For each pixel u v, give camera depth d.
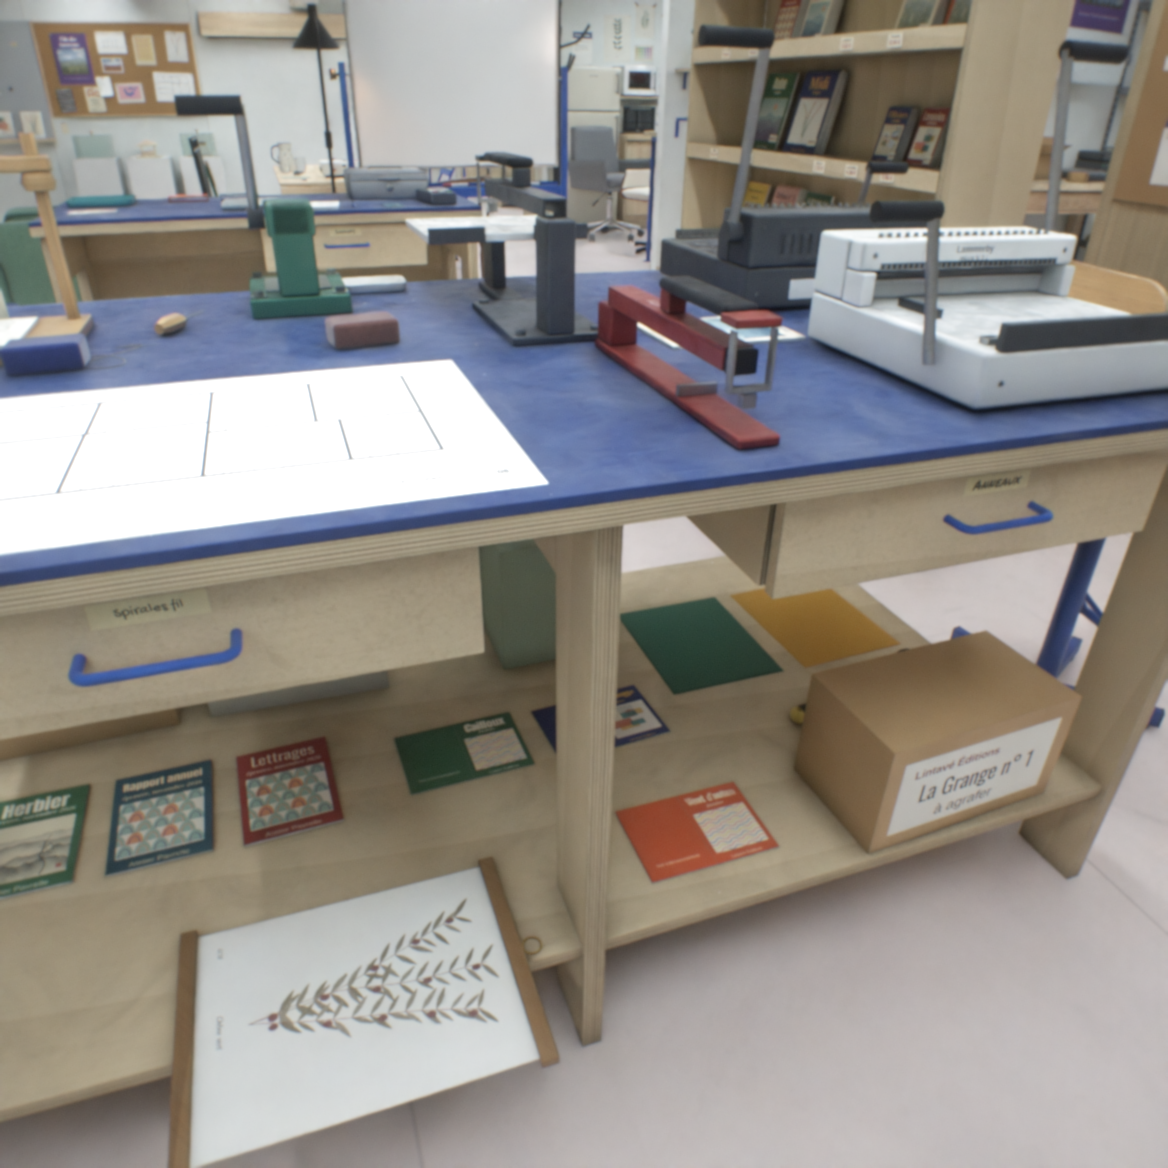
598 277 1.602
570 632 0.926
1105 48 1.133
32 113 6.534
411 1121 1.119
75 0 6.304
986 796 1.306
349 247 2.382
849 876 1.494
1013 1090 1.162
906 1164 1.078
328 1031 0.993
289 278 1.253
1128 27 4.595
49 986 1.041
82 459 0.776
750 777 1.397
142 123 6.832
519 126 4.121
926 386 0.983
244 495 0.711
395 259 2.475
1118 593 1.304
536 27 3.935
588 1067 1.189
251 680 0.725
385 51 3.779
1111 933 1.390
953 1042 1.224
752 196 3.095
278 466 0.767
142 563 0.624
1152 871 1.505
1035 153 1.975
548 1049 0.974
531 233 1.341
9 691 0.657
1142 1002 1.279
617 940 1.132
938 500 0.899
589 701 0.898
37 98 6.504
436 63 3.871
